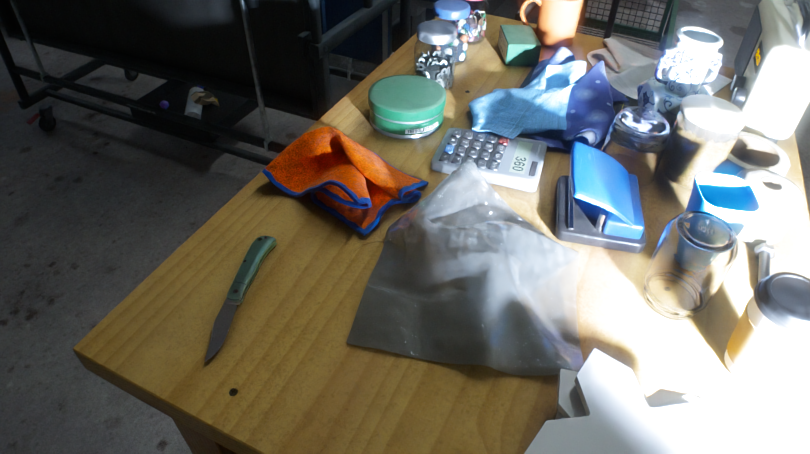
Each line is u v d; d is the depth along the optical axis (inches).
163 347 20.50
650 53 40.15
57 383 56.03
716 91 36.76
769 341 17.72
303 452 17.65
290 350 20.61
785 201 23.69
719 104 26.83
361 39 75.03
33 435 51.52
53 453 50.29
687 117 26.15
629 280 23.62
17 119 94.99
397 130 31.06
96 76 107.18
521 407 19.04
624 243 24.55
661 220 26.62
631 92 35.82
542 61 37.77
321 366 20.12
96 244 71.77
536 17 132.98
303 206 26.79
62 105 98.66
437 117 31.42
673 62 28.81
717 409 16.70
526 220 26.39
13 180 81.71
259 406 18.83
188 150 88.25
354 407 18.92
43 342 59.82
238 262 23.91
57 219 75.26
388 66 38.06
